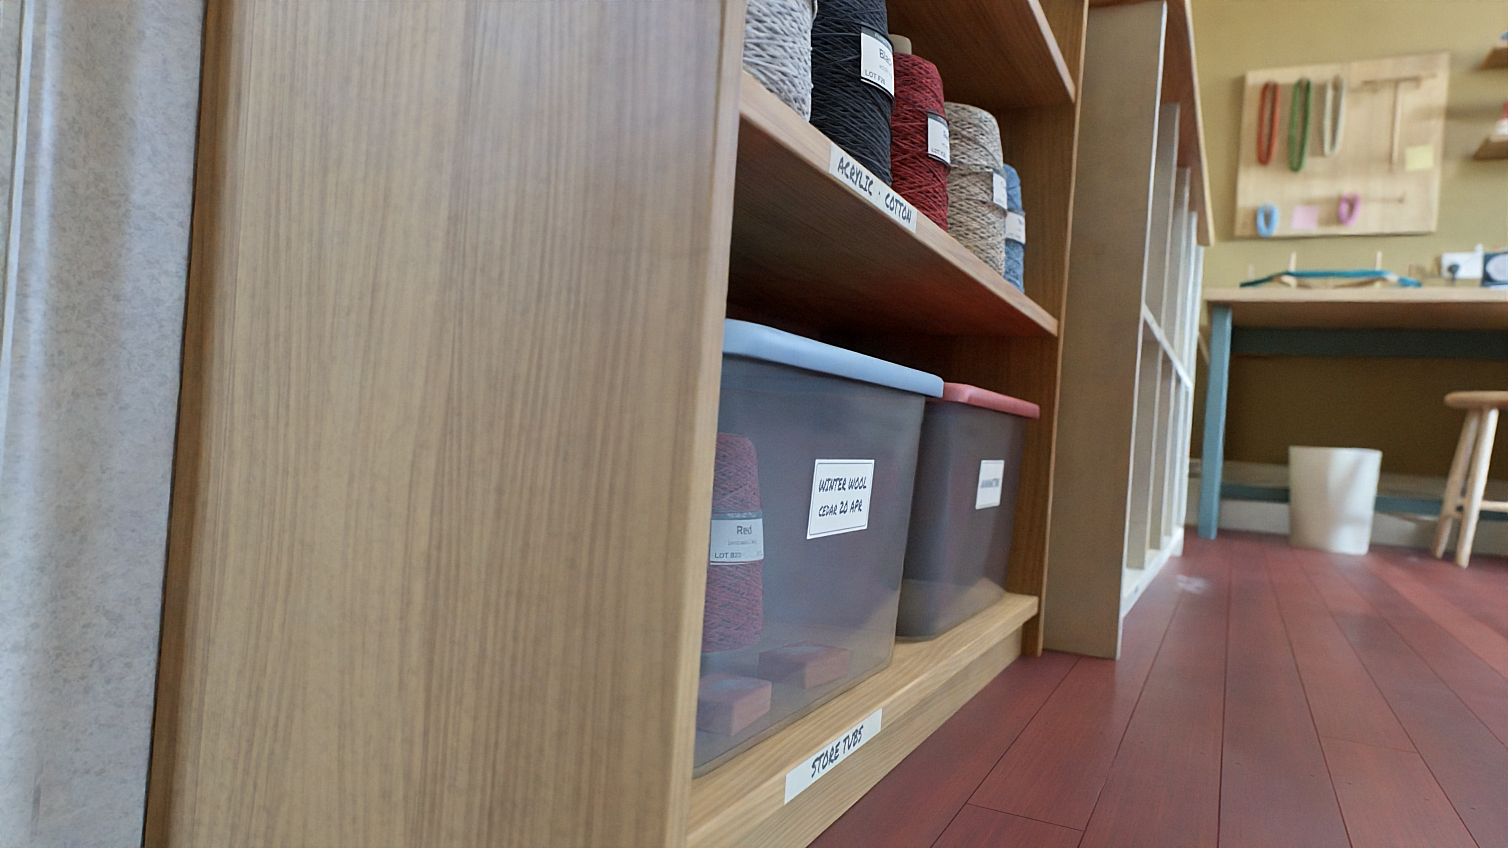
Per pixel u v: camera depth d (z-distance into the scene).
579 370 0.411
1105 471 1.174
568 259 0.415
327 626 0.468
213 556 0.504
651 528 0.393
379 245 0.462
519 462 0.422
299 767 0.472
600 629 0.402
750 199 0.564
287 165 0.490
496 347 0.430
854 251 0.701
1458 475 2.914
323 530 0.471
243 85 0.506
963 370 1.192
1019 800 0.679
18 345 0.461
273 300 0.491
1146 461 1.497
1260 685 1.087
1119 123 1.181
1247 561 2.441
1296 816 0.691
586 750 0.402
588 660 0.404
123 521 0.506
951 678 0.861
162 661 0.518
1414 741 0.909
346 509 0.465
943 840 0.601
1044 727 0.860
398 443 0.453
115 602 0.506
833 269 0.784
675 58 0.396
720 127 0.389
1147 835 0.635
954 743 0.795
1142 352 1.505
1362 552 2.949
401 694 0.446
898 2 0.913
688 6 0.394
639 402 0.397
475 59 0.441
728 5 0.389
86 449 0.491
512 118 0.430
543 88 0.424
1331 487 2.933
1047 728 0.857
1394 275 2.956
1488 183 3.329
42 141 0.463
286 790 0.475
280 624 0.481
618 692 0.397
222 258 0.509
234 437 0.500
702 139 0.389
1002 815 0.649
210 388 0.509
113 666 0.506
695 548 0.392
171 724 0.513
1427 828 0.689
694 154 0.390
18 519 0.463
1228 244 3.656
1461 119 3.367
